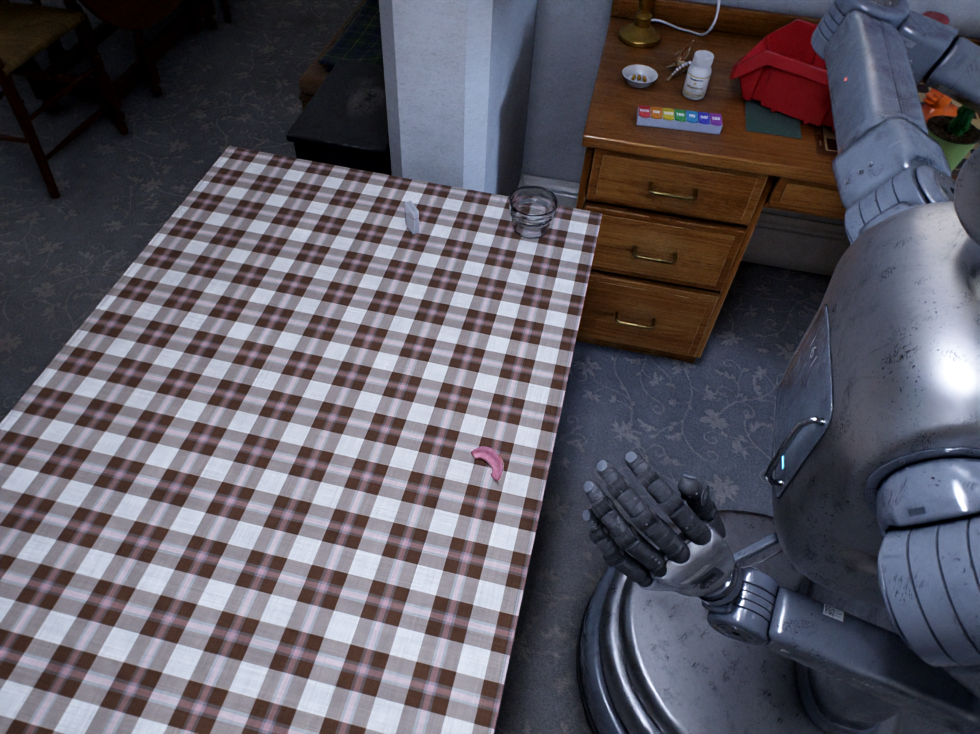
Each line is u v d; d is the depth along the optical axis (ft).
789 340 7.227
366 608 2.989
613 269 6.060
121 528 3.173
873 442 2.191
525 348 3.937
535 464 3.466
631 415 6.554
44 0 11.196
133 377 3.706
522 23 5.725
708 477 6.166
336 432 3.539
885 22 3.694
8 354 6.721
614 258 5.957
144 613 2.941
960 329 2.092
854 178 3.164
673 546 2.602
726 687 4.191
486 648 2.904
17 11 7.856
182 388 3.673
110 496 3.270
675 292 6.105
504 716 4.895
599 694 4.609
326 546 3.156
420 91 4.740
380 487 3.353
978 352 2.033
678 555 2.627
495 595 3.045
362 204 4.674
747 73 5.312
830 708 3.931
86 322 3.932
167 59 10.225
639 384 6.789
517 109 6.421
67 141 8.151
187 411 3.584
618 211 5.611
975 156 1.828
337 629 2.929
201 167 8.660
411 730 2.702
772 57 5.101
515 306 4.139
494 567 3.125
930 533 2.013
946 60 3.784
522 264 4.368
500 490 3.368
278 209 4.608
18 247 7.646
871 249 2.556
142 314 3.986
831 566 2.650
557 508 5.919
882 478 2.231
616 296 6.272
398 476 3.394
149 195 8.284
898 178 2.942
